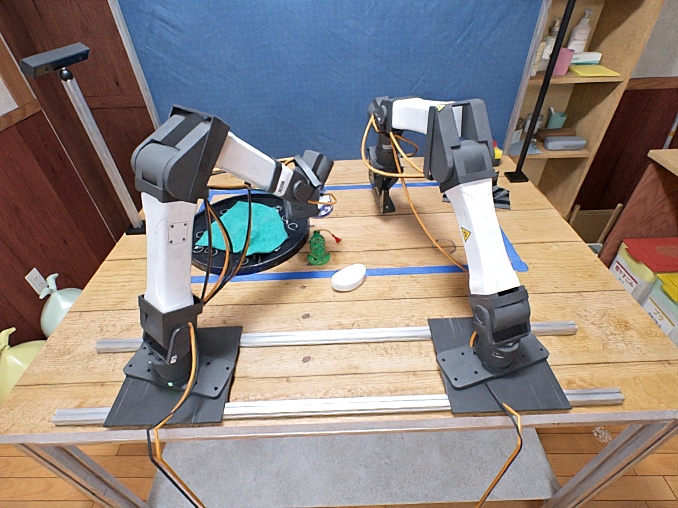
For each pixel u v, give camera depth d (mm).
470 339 694
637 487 1269
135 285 880
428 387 649
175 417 597
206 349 698
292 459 1166
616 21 1432
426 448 1177
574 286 826
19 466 1395
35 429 616
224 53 1126
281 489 1101
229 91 1198
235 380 673
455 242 964
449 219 1046
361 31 1095
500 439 1190
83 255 2088
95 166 2130
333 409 604
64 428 615
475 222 582
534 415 606
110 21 1666
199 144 478
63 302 1637
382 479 1112
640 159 1962
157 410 607
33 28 1679
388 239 984
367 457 1162
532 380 624
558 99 1746
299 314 791
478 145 592
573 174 1725
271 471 1141
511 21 1087
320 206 1053
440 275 869
